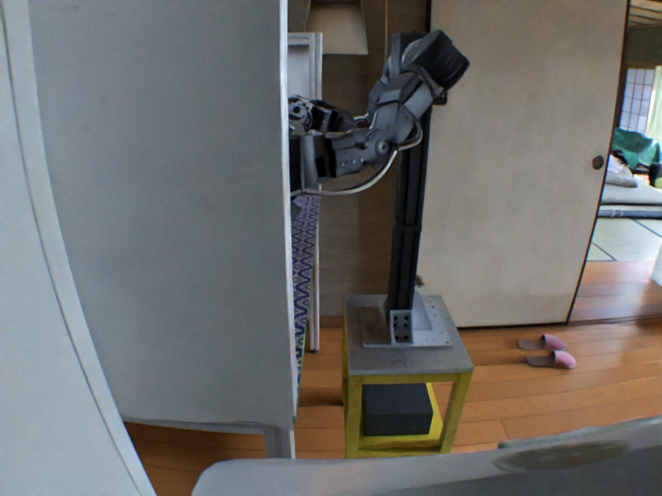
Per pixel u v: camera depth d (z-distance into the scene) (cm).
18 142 14.8
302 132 141.3
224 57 31.8
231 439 128.6
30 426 14.9
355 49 136.3
